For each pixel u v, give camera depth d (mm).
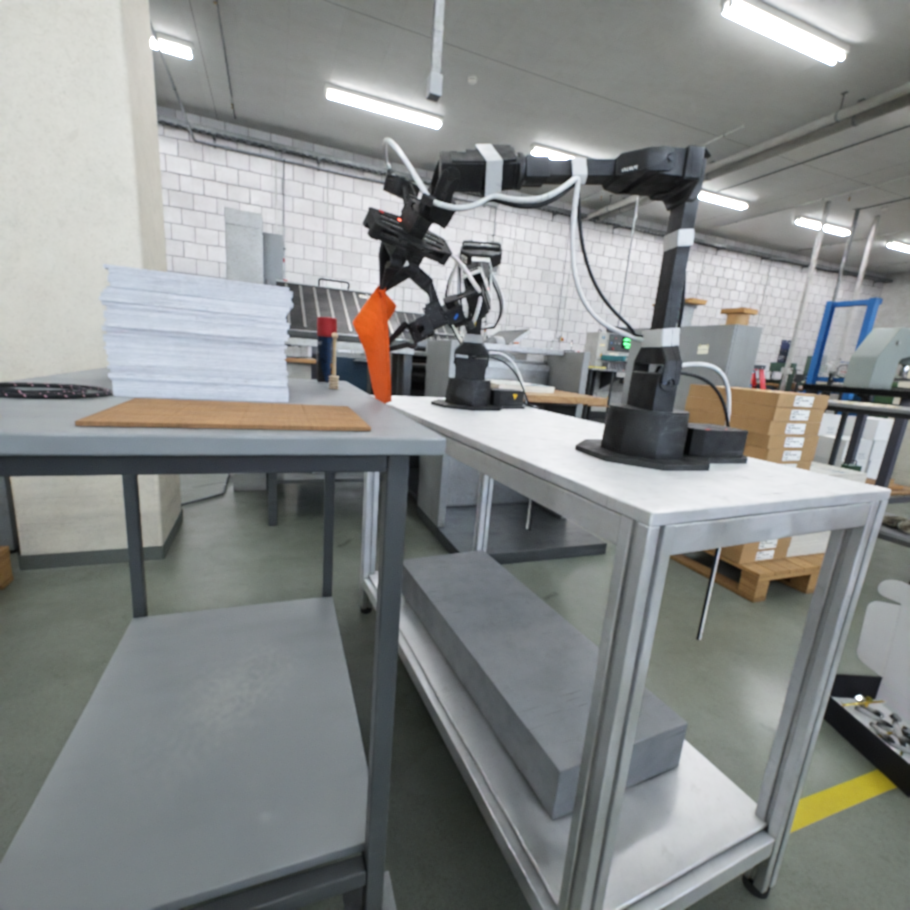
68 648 1332
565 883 619
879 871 902
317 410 574
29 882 570
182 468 428
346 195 7761
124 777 707
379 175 7868
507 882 824
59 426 389
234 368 632
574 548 2214
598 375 7887
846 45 4443
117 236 1601
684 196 674
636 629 506
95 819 645
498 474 751
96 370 921
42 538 1732
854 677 1368
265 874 596
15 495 1672
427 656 1178
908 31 4254
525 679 972
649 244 10096
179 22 4864
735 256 11020
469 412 1216
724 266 10974
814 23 4220
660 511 479
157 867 593
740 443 791
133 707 838
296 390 849
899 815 1023
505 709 911
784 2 4011
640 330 4760
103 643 1363
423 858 852
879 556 2578
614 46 4675
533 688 948
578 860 604
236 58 5381
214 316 609
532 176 652
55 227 1540
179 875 586
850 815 1011
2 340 1560
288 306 641
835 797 1051
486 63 5085
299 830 649
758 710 1301
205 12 4680
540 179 664
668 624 1702
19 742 1027
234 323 618
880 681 1374
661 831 783
